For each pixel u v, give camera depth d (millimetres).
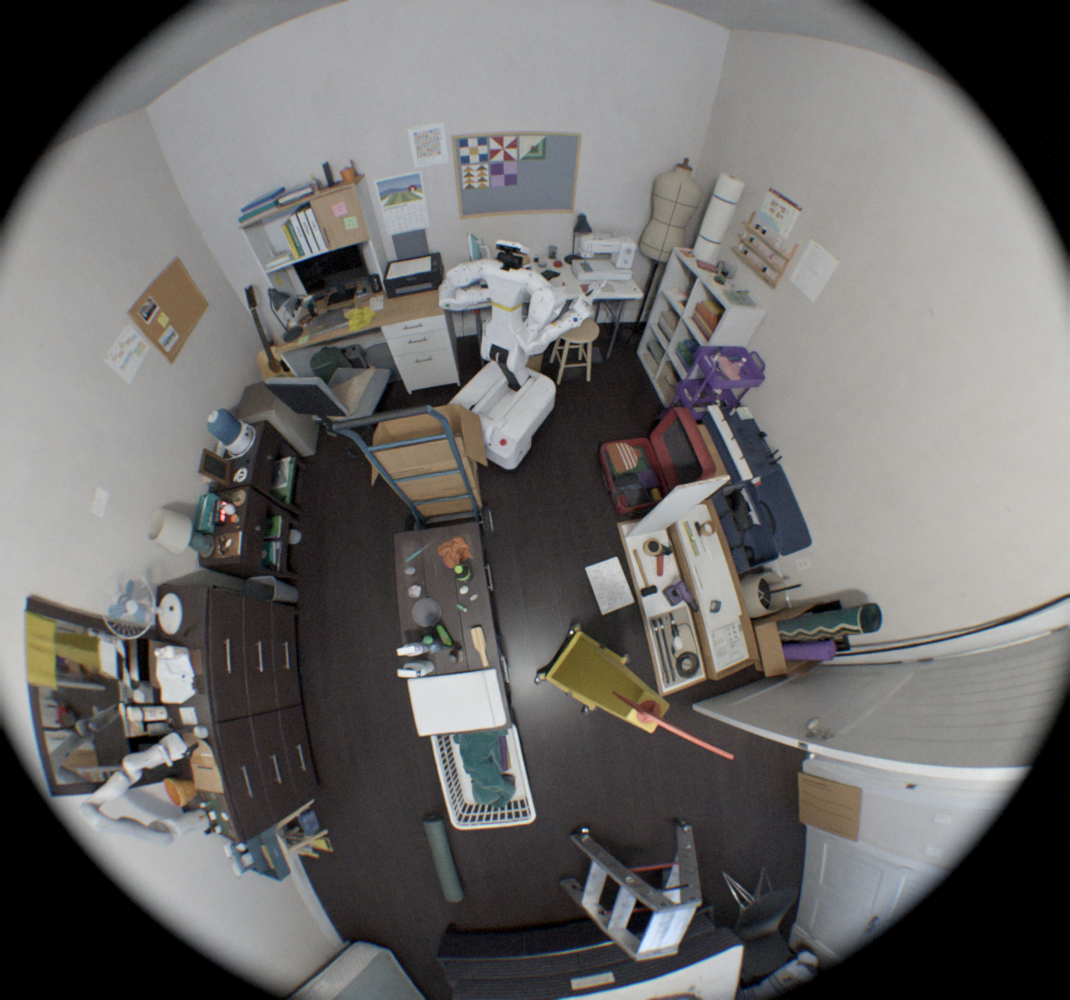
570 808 1214
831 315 1054
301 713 1296
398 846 1025
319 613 1683
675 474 2031
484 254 2076
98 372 621
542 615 1743
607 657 1181
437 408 1542
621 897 607
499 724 1114
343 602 1727
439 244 1926
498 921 745
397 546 1456
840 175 633
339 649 1596
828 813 745
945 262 374
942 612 568
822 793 874
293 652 1448
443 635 1192
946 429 587
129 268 660
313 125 914
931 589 650
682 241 1806
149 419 999
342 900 686
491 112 1144
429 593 1365
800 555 1521
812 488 1408
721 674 1507
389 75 793
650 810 1177
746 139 1000
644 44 710
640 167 1540
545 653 1646
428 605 1311
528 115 1188
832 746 523
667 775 1283
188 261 1109
